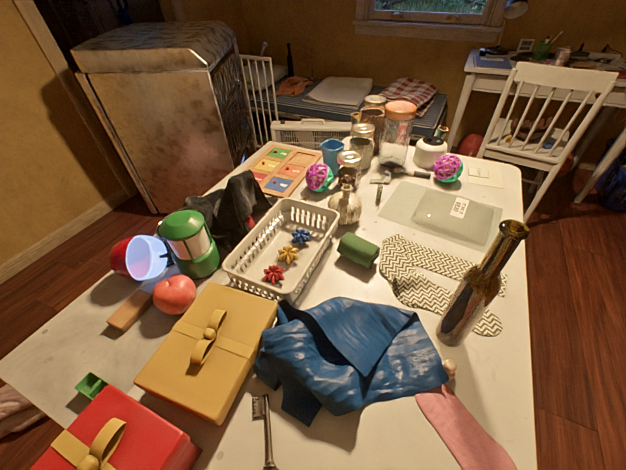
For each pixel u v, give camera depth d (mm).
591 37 1818
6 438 1069
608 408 1097
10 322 1412
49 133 1599
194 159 1660
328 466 410
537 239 1738
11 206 1540
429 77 2331
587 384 1159
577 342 1282
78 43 2818
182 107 1458
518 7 1768
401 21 2205
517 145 1639
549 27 1868
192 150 1621
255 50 2805
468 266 658
